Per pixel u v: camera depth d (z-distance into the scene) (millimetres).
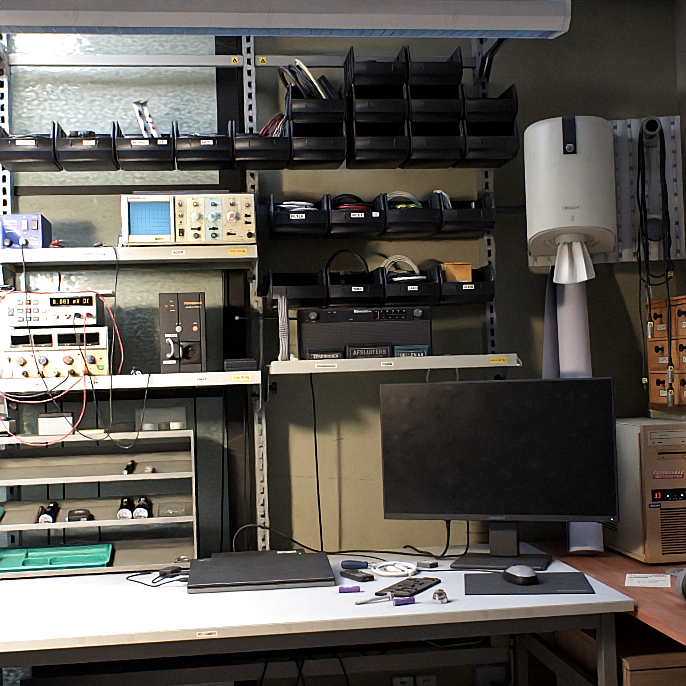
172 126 2815
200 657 2971
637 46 3316
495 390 2748
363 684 3143
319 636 2268
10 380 2637
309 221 2841
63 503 2922
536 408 2714
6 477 2826
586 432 2673
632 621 2686
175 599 2465
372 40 3207
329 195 2869
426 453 2804
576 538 2893
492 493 2746
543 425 2707
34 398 2997
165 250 2696
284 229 2857
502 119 2947
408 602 2331
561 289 3148
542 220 2826
